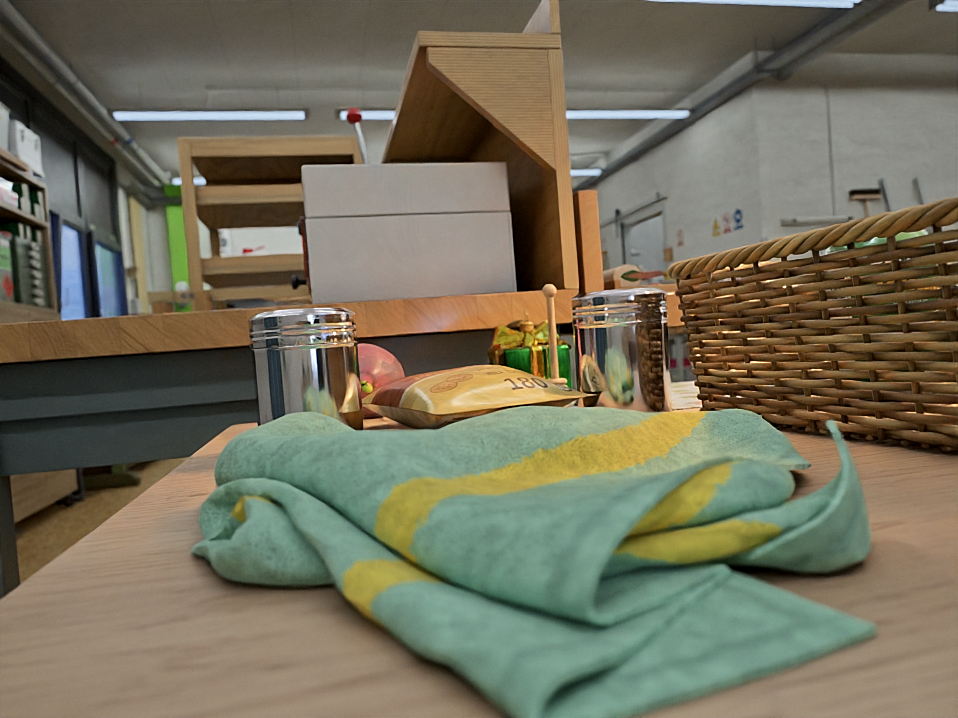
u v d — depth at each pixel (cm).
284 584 19.6
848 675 12.7
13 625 18.4
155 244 871.1
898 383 32.5
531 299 81.4
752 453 28.6
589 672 13.1
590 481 23.3
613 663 13.0
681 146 701.9
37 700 14.1
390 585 16.3
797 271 36.9
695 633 14.4
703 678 12.6
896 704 11.6
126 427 75.2
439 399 45.1
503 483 22.4
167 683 14.4
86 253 638.4
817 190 595.4
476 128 109.9
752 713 11.7
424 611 14.7
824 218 586.0
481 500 18.7
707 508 17.8
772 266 38.3
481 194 86.1
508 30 506.6
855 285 33.4
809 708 11.7
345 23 476.8
